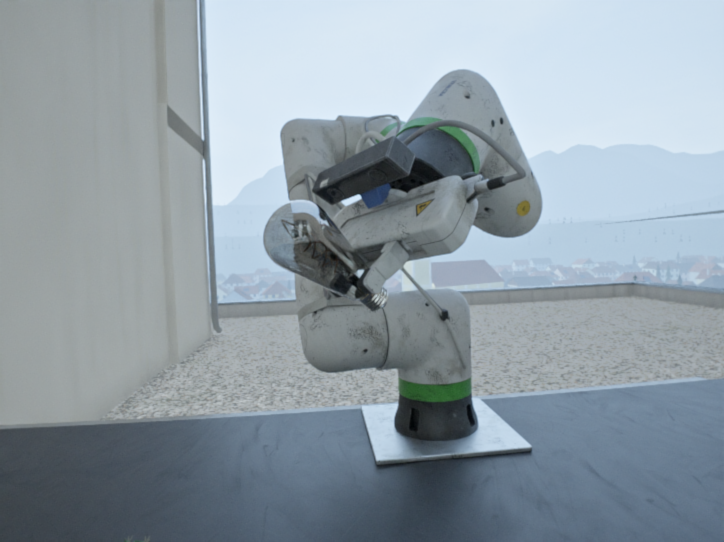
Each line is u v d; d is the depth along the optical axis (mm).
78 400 2878
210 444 820
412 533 540
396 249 418
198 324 5623
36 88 2543
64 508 613
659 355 4269
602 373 3788
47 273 2604
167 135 4682
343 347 734
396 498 619
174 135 4923
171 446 815
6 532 556
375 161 412
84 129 3104
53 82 2722
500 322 6504
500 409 940
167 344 4692
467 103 511
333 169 477
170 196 4711
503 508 583
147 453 788
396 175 419
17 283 2325
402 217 427
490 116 524
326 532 548
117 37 3690
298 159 880
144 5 4336
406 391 817
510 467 691
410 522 562
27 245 2423
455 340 780
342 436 837
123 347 3611
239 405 3369
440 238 384
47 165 2641
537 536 521
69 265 2851
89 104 3185
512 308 7853
